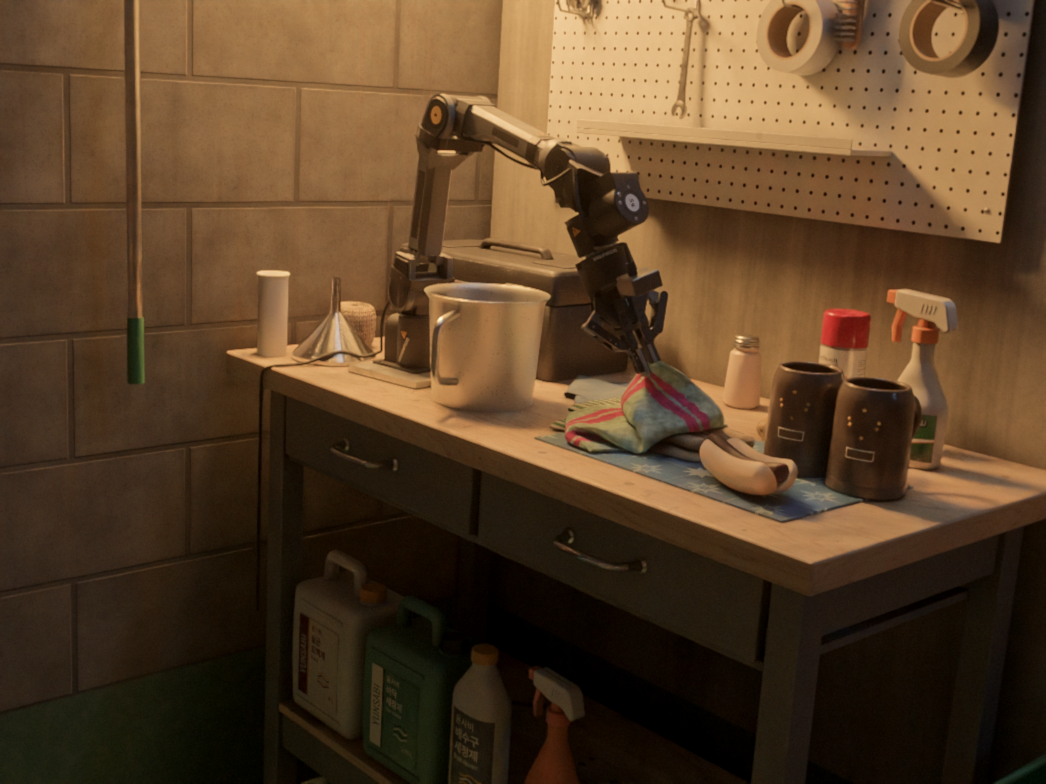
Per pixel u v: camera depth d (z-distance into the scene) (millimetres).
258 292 2159
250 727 2406
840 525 1450
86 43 1961
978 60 1683
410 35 2339
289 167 2230
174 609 2252
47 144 1952
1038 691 1781
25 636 2082
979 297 1791
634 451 1682
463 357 1862
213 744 2359
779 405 1628
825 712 2055
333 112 2265
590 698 2385
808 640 1433
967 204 1766
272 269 2247
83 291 2034
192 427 2205
